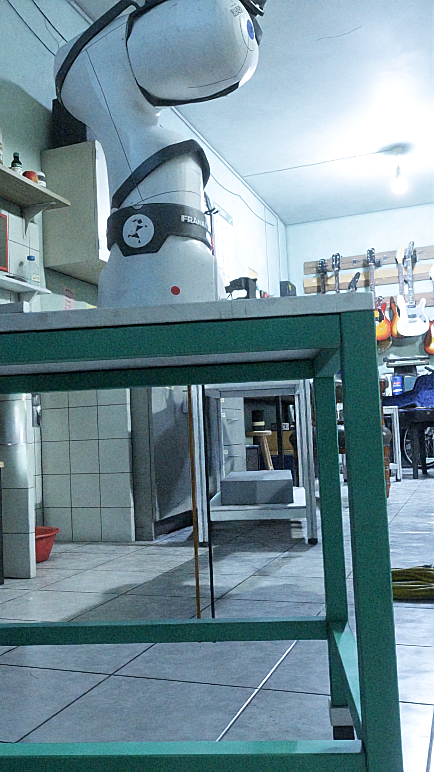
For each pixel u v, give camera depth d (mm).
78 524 3072
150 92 785
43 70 3414
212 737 1043
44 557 2602
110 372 970
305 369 947
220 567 2339
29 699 1229
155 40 747
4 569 2328
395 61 4483
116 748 573
